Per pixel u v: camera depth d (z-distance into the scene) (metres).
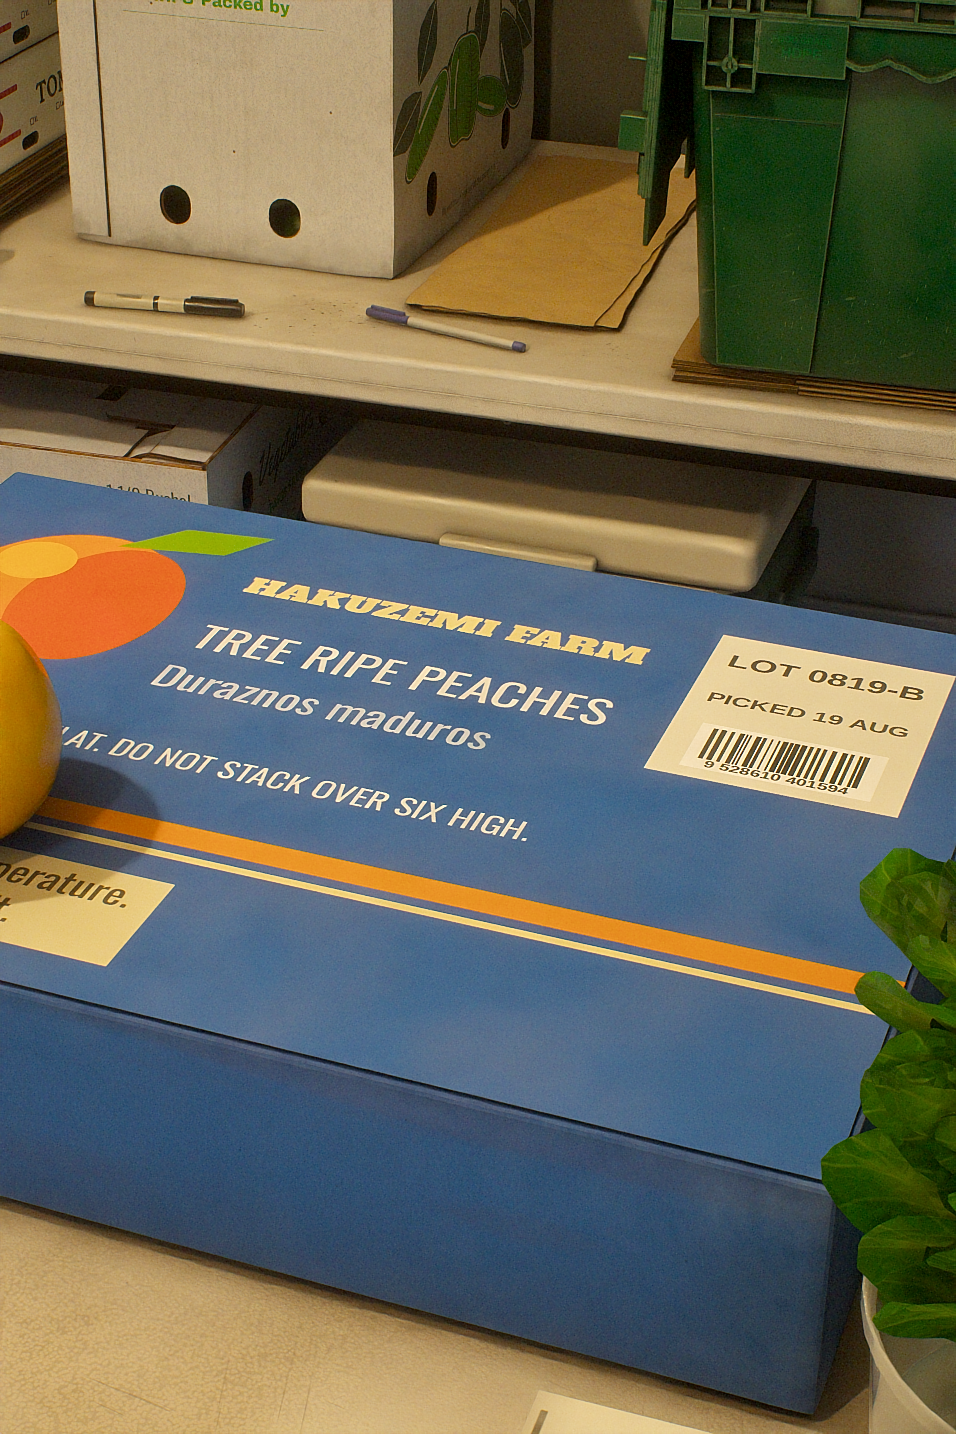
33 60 2.268
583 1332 0.674
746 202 1.844
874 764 0.799
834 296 1.870
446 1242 0.676
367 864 0.746
